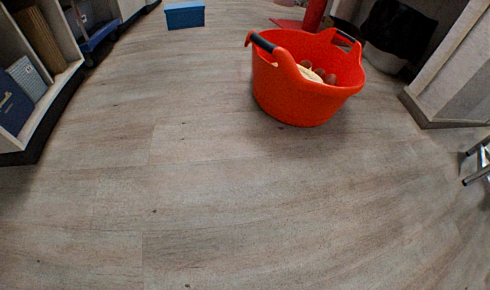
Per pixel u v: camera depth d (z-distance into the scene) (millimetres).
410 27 716
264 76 506
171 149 509
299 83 420
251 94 694
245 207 441
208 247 373
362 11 1452
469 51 419
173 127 556
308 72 584
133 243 343
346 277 354
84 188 389
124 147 488
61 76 498
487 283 288
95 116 541
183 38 958
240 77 755
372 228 435
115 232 347
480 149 592
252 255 375
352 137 635
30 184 340
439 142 737
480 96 588
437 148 701
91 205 368
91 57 665
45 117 431
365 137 646
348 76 611
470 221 457
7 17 207
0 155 287
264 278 346
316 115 547
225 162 509
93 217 352
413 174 572
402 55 886
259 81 548
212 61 813
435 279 330
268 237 404
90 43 600
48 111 446
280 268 362
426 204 496
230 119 605
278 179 498
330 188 500
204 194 447
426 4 779
